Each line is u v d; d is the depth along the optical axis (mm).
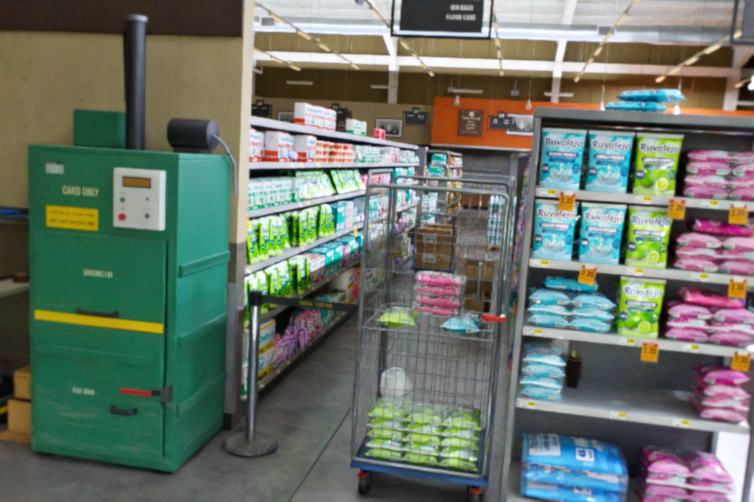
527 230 3207
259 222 4923
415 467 3524
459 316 3595
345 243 7418
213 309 4066
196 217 3739
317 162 6154
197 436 4000
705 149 3098
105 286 3627
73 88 4303
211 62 4112
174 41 4139
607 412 3272
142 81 3797
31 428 3864
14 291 4161
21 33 4321
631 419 3255
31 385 3827
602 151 3152
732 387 3189
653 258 3161
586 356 3701
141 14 4125
